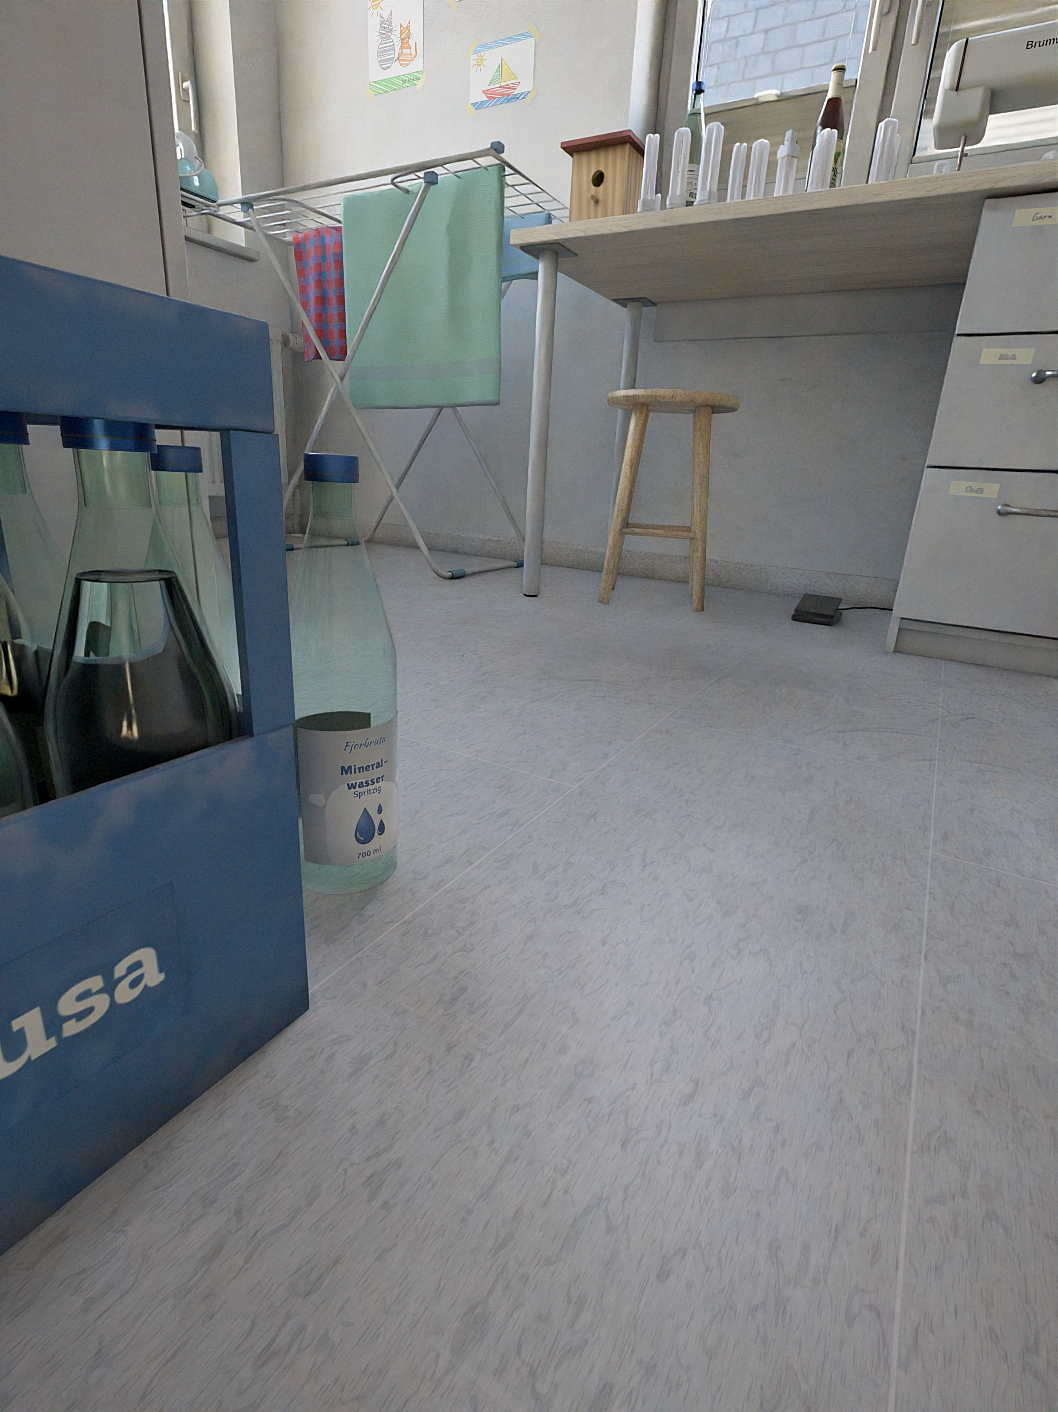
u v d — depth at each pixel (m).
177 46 2.169
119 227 0.482
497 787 0.670
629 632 1.361
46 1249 0.266
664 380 1.940
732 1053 0.375
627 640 1.294
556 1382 0.235
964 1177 0.314
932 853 0.594
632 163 1.482
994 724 0.938
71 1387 0.227
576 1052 0.370
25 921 0.244
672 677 1.072
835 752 0.807
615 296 1.804
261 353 0.278
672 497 2.011
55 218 0.449
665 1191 0.300
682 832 0.605
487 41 1.948
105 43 0.453
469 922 0.470
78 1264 0.262
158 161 0.497
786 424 1.815
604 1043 0.377
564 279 2.008
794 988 0.426
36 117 0.430
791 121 1.780
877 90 1.672
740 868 0.554
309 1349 0.240
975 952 0.469
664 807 0.649
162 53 0.484
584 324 2.012
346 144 2.248
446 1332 0.247
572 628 1.367
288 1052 0.360
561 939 0.458
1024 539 1.150
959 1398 0.237
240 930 0.331
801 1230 0.288
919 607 1.250
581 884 0.521
